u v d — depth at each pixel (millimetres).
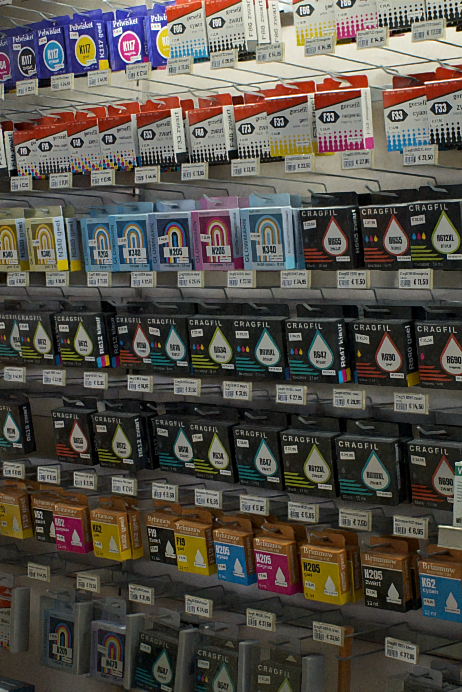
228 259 2741
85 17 3097
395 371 2502
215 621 3062
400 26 2478
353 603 2810
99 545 2982
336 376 2558
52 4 3468
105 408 2996
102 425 2960
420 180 2720
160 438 2920
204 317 2776
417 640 2650
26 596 3180
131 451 2915
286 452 2611
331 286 2862
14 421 3202
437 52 2699
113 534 2945
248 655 2697
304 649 2893
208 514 2807
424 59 2551
